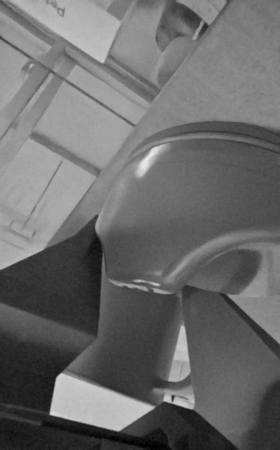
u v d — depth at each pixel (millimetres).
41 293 60
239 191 72
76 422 74
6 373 64
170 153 83
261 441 98
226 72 74
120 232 77
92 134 1516
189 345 137
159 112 89
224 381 116
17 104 442
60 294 62
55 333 59
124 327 155
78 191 1578
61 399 1641
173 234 69
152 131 96
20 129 454
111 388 143
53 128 1571
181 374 1523
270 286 110
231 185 72
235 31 66
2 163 428
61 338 60
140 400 148
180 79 79
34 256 70
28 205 1446
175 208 72
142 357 154
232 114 83
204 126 85
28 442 66
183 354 408
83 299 66
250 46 67
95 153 1632
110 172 121
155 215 74
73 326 59
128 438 78
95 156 1653
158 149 89
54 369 67
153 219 73
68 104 1401
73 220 169
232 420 109
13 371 65
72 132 1551
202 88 79
